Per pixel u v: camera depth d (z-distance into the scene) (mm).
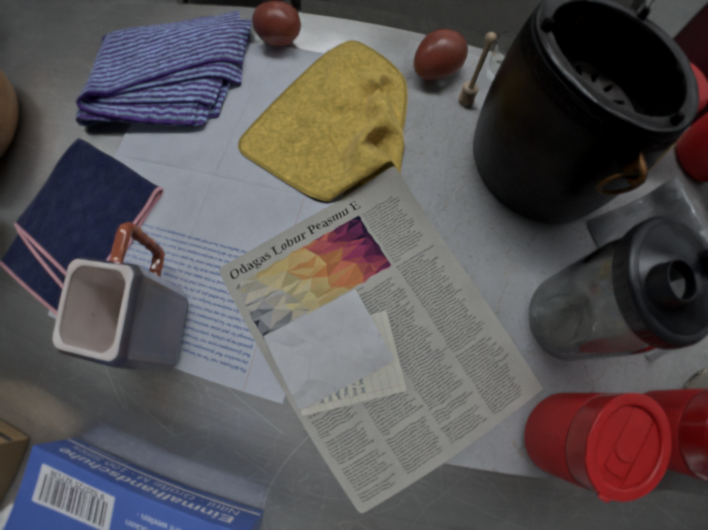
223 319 372
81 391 344
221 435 340
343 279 386
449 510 324
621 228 401
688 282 198
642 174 252
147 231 397
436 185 419
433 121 444
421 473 334
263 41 480
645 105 330
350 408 350
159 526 256
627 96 336
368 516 322
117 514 256
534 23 267
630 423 239
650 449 232
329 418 347
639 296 208
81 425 334
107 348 321
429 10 1441
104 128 438
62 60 479
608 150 262
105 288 320
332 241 397
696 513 316
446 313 378
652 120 236
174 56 433
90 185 405
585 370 363
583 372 363
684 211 366
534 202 364
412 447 341
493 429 346
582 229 409
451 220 407
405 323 374
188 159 424
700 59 1046
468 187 419
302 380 356
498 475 334
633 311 212
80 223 390
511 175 356
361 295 382
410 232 402
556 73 251
